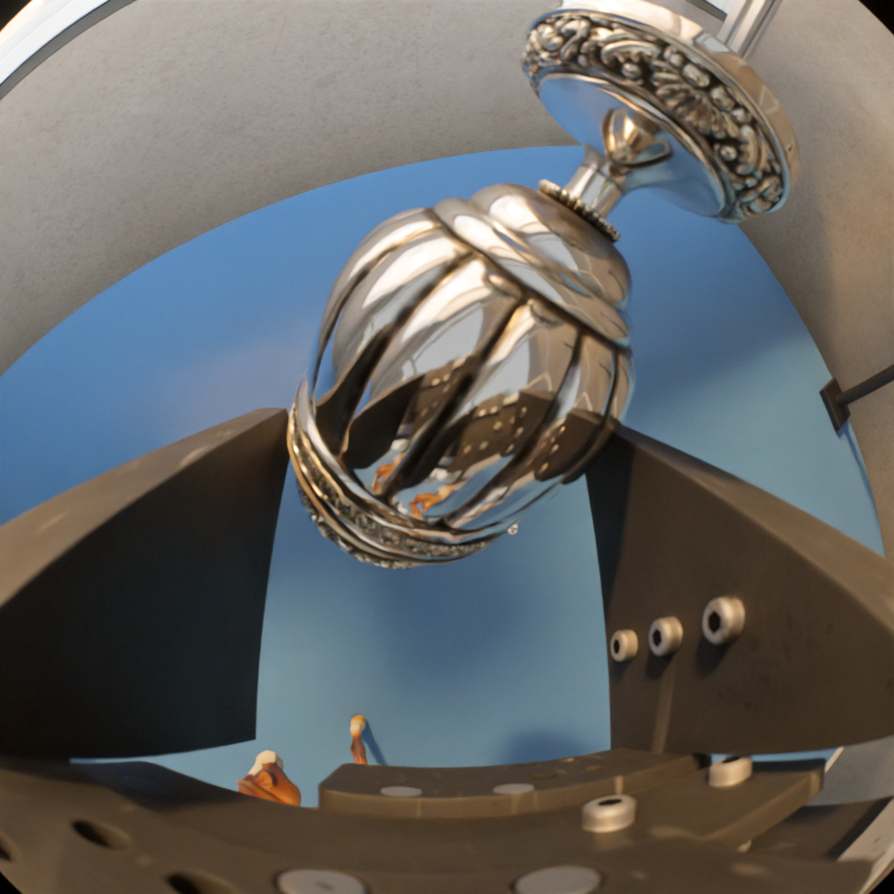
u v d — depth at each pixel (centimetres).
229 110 27.4
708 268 40.0
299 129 34.6
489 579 28.8
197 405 29.7
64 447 27.2
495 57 32.5
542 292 5.7
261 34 19.9
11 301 27.0
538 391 5.6
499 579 28.9
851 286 35.1
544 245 5.9
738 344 37.4
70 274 32.3
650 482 6.7
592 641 28.2
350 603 27.4
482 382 5.5
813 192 33.2
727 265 41.0
